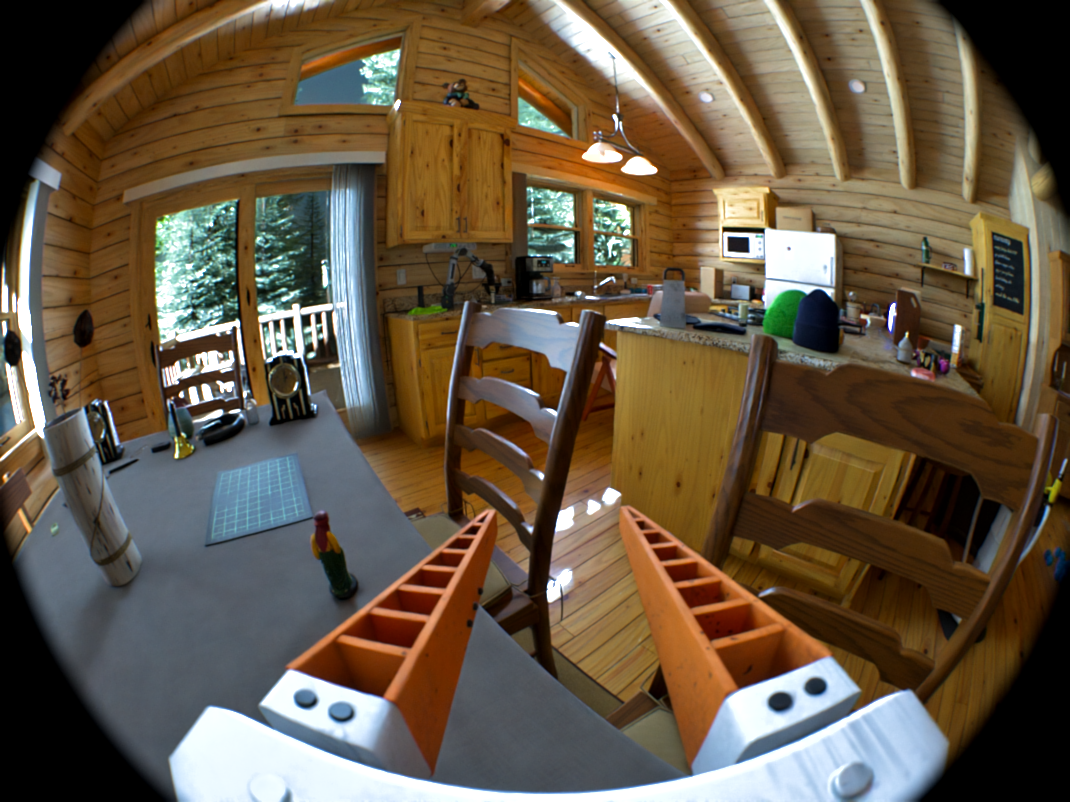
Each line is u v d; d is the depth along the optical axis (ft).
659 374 4.849
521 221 9.974
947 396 0.732
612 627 3.649
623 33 7.526
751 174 11.601
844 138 7.265
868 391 1.001
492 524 0.494
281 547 1.437
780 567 3.739
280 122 5.449
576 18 6.973
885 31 2.250
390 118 6.913
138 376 4.649
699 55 7.329
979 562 1.655
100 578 0.666
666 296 4.633
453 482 3.268
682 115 10.124
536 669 0.953
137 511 1.322
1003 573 0.332
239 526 1.505
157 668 0.493
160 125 3.208
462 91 7.274
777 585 3.814
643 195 12.873
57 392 0.573
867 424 0.997
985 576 0.425
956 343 4.484
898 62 2.838
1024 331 3.199
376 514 1.792
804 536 1.126
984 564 1.538
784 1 3.543
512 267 10.474
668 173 14.337
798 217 9.221
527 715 0.797
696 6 5.393
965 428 0.653
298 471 2.170
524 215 10.006
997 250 3.556
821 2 2.990
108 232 3.199
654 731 1.208
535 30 8.285
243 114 4.720
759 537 1.254
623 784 0.538
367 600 1.224
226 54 3.442
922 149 5.013
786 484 3.568
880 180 7.463
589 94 10.704
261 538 1.467
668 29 6.731
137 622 0.620
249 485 1.921
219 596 1.012
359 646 0.189
